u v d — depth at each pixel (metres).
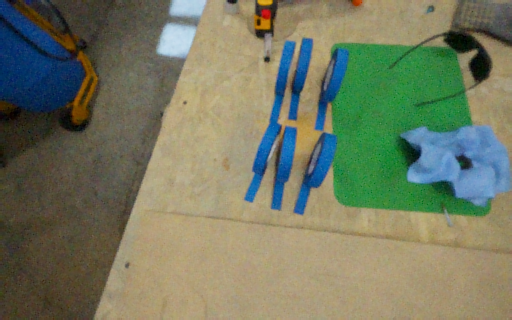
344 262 0.325
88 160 1.403
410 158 0.379
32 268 1.225
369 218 0.354
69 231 1.278
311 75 0.436
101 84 1.570
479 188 0.321
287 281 0.320
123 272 0.340
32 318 1.153
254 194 0.368
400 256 0.326
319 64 0.443
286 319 0.306
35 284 1.203
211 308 0.313
